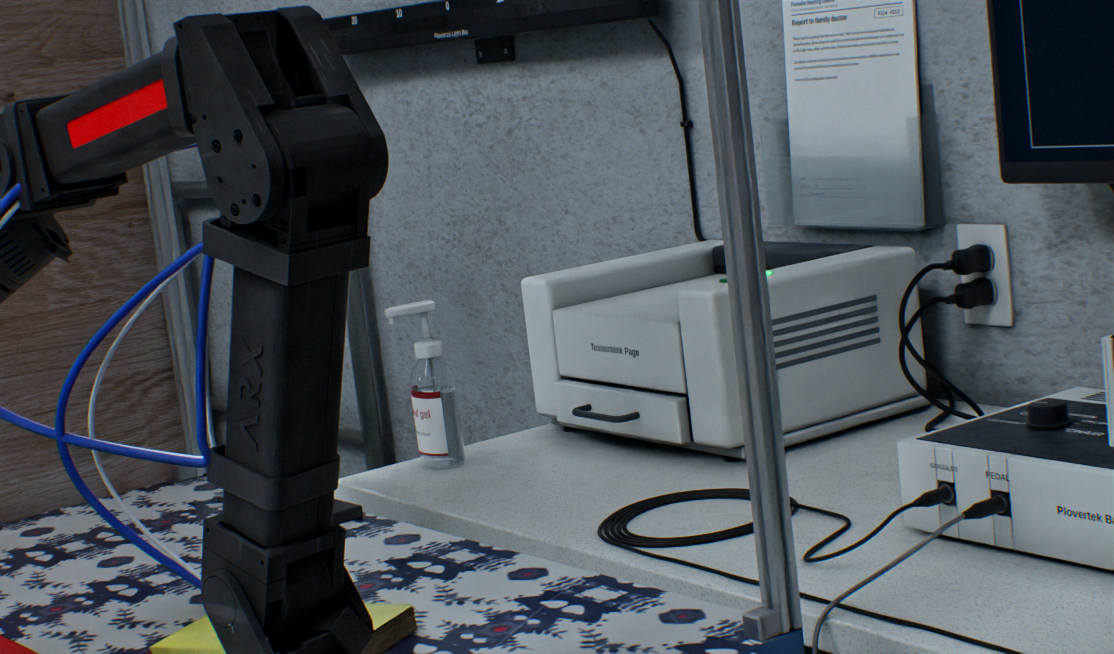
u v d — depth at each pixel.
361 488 2.036
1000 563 1.506
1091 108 1.772
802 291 1.963
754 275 1.241
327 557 1.102
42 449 1.905
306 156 0.984
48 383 1.905
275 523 1.060
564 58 2.634
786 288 1.950
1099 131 1.769
